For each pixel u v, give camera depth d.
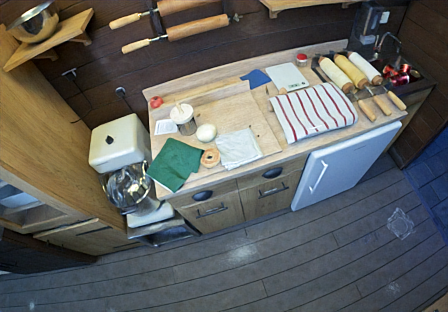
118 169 1.055
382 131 0.961
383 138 1.016
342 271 1.326
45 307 1.305
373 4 0.976
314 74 1.157
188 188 0.864
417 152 1.426
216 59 1.116
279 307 1.256
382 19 1.131
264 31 1.053
